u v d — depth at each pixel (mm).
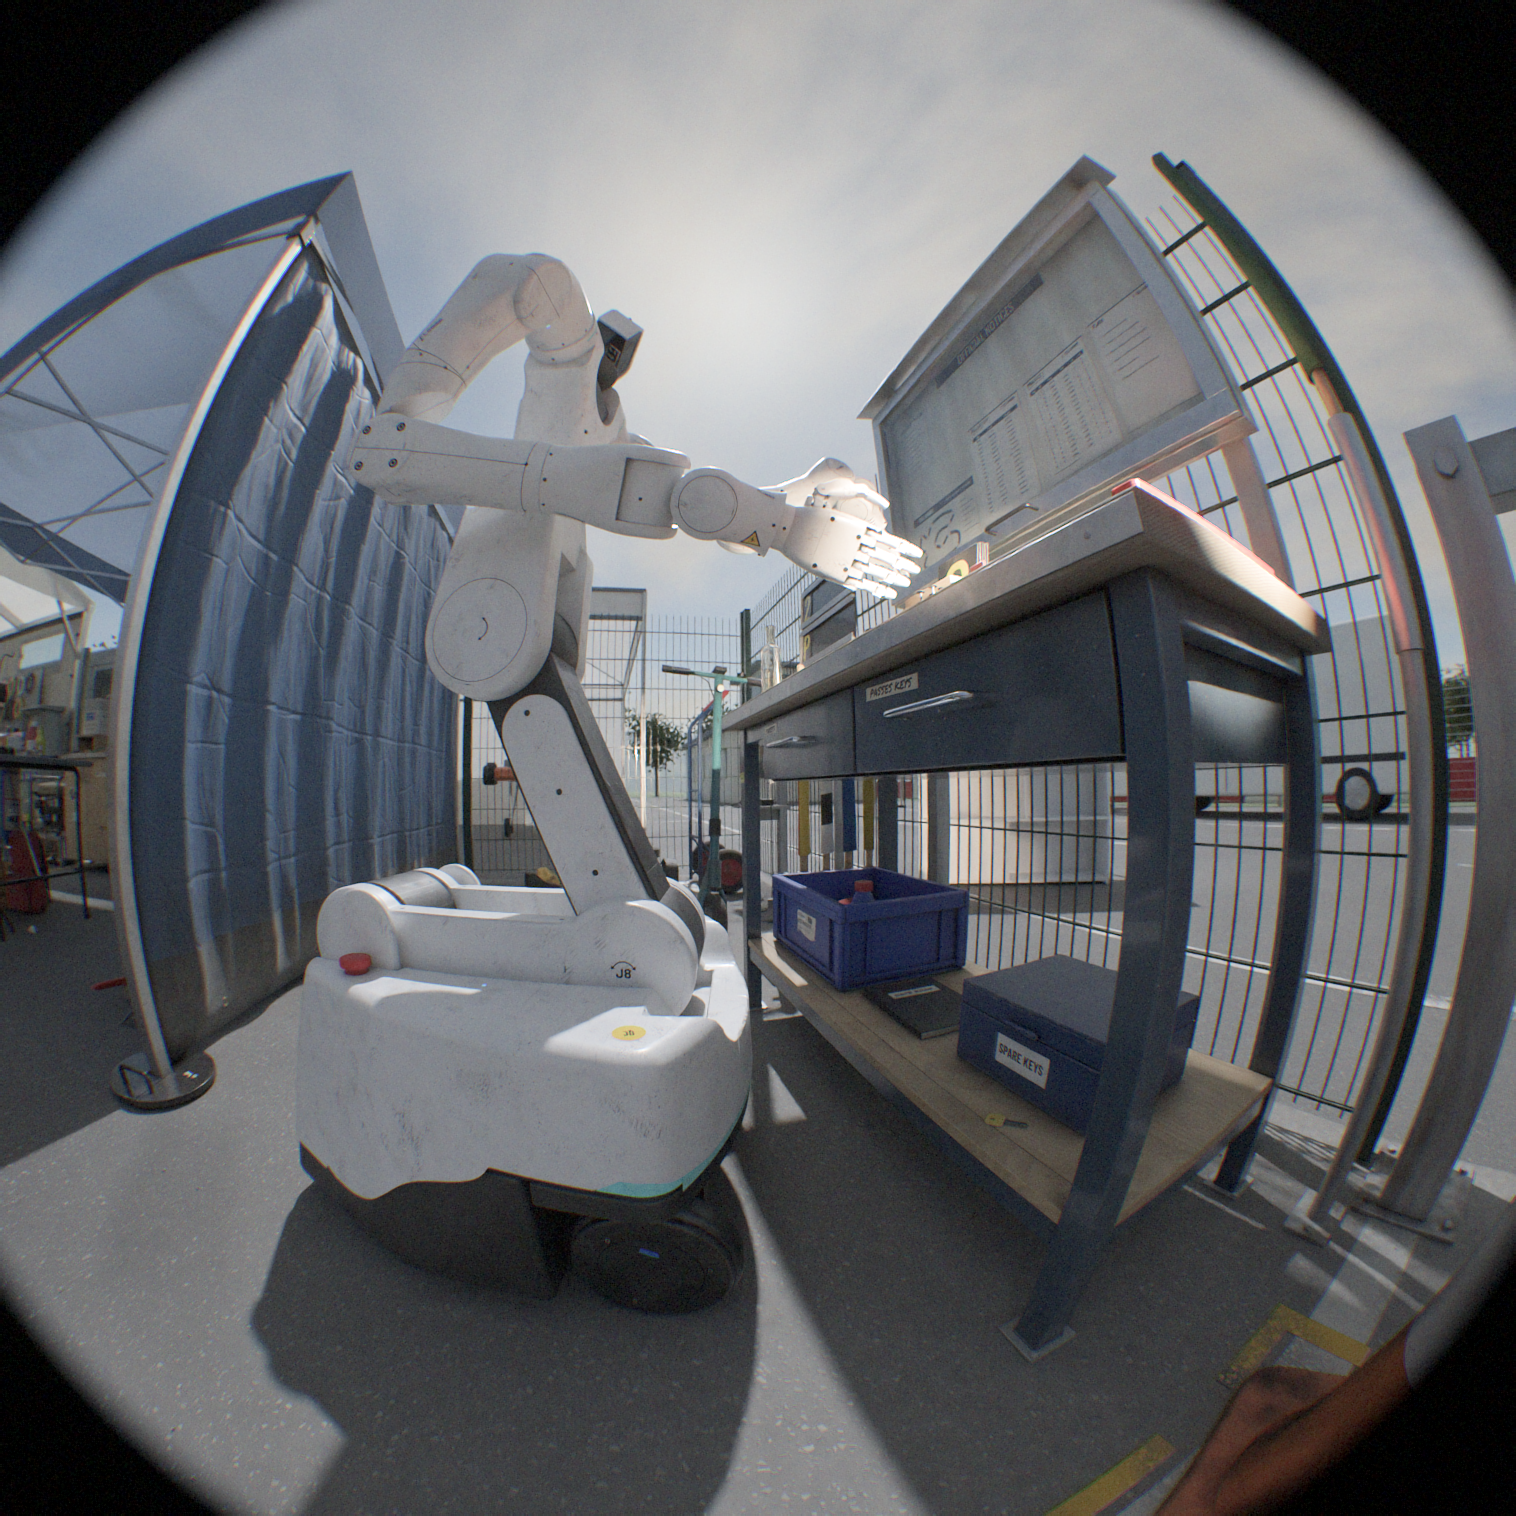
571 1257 382
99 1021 560
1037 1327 283
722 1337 357
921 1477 153
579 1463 173
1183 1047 460
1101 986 563
